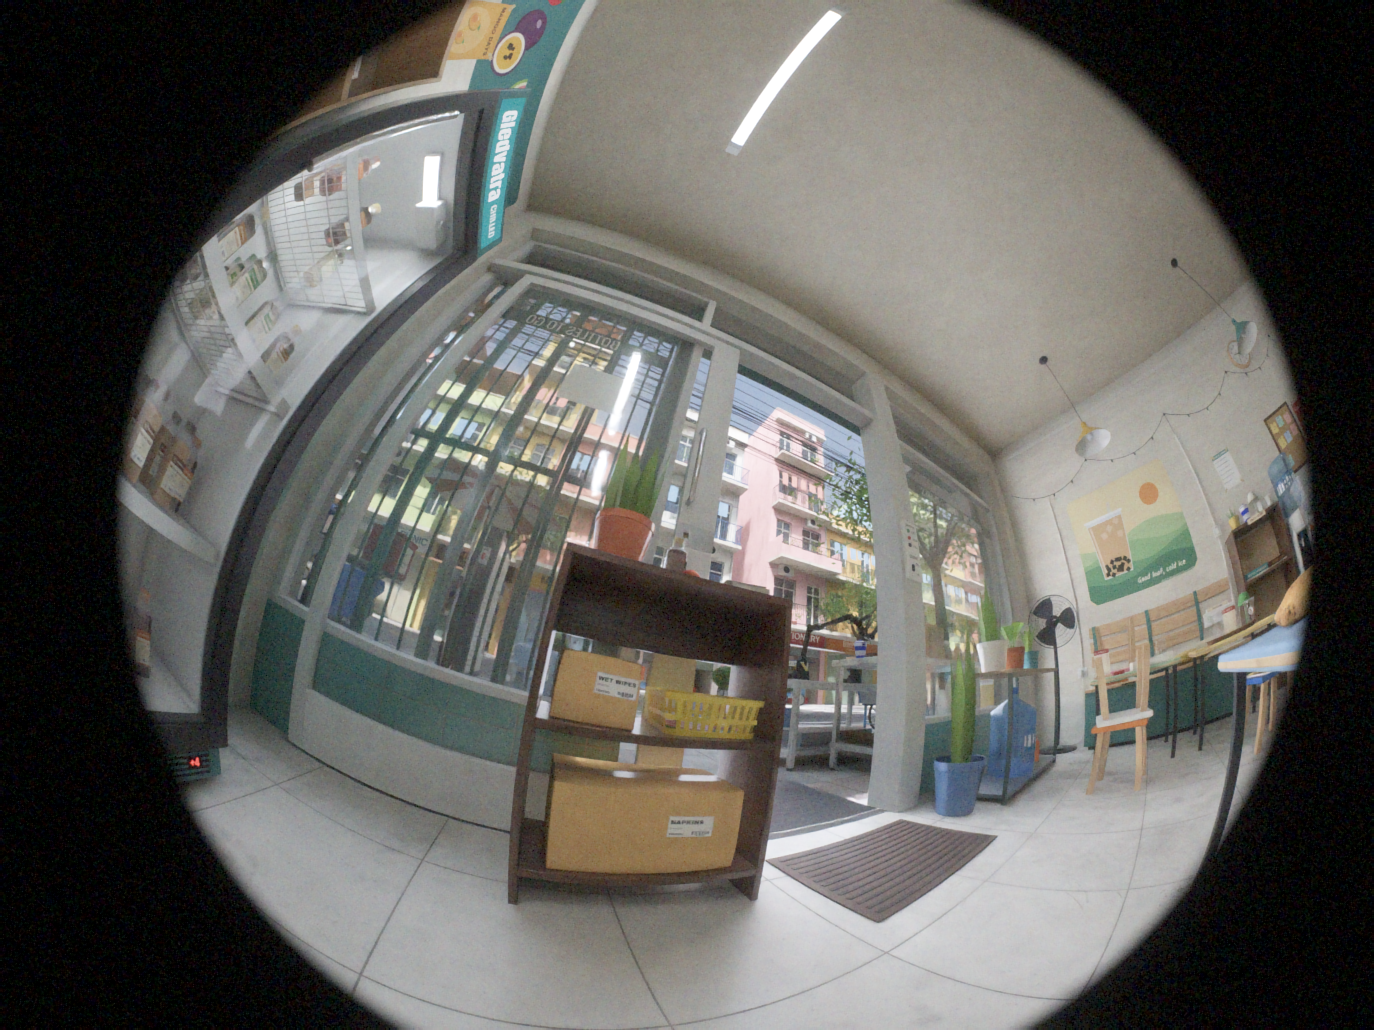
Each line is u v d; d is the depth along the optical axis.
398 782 0.498
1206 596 0.674
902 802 1.037
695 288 1.760
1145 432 1.308
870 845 0.735
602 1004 0.134
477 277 1.159
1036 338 1.653
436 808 0.519
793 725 1.972
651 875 0.456
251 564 0.243
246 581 0.229
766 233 1.584
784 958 0.276
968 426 2.661
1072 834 0.383
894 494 1.687
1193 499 0.874
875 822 0.936
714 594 0.775
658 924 0.369
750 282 1.915
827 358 2.100
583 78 0.637
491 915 0.259
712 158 1.173
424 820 0.456
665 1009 0.145
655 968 0.239
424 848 0.355
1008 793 0.845
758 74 0.662
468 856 0.407
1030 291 1.367
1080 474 1.936
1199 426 0.768
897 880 0.498
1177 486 1.024
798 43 0.437
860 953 0.259
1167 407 1.064
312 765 0.347
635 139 1.058
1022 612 2.107
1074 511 1.959
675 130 1.014
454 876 0.319
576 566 0.723
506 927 0.244
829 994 0.166
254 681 0.343
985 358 1.989
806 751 1.944
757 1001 0.169
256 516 0.250
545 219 1.419
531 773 0.682
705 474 1.255
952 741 1.045
